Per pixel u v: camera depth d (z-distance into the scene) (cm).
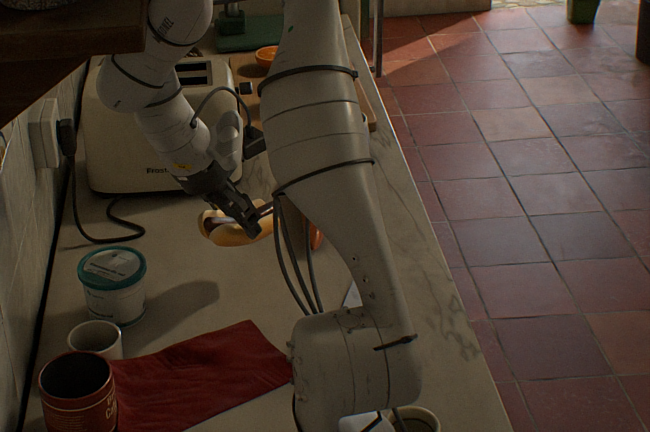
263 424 125.7
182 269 155.5
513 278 295.2
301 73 91.4
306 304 145.8
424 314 142.0
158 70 116.6
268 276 152.3
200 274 154.0
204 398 130.1
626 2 470.0
